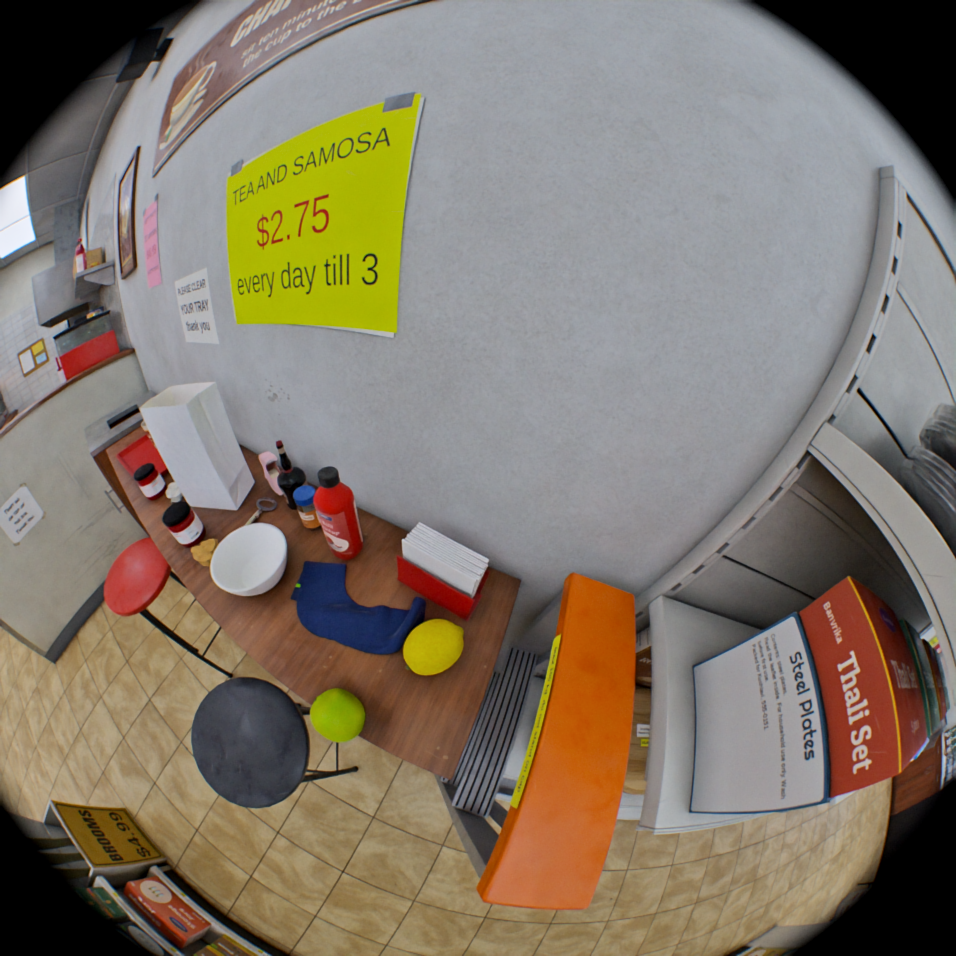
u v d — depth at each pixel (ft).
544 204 0.546
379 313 0.943
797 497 0.633
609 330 0.719
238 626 1.049
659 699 0.799
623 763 0.583
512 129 0.401
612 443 0.940
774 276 0.375
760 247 0.349
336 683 1.006
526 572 1.592
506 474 1.214
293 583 1.321
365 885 1.111
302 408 1.464
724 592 1.024
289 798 1.807
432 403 1.131
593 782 0.541
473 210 0.617
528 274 0.703
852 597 0.297
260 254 0.889
